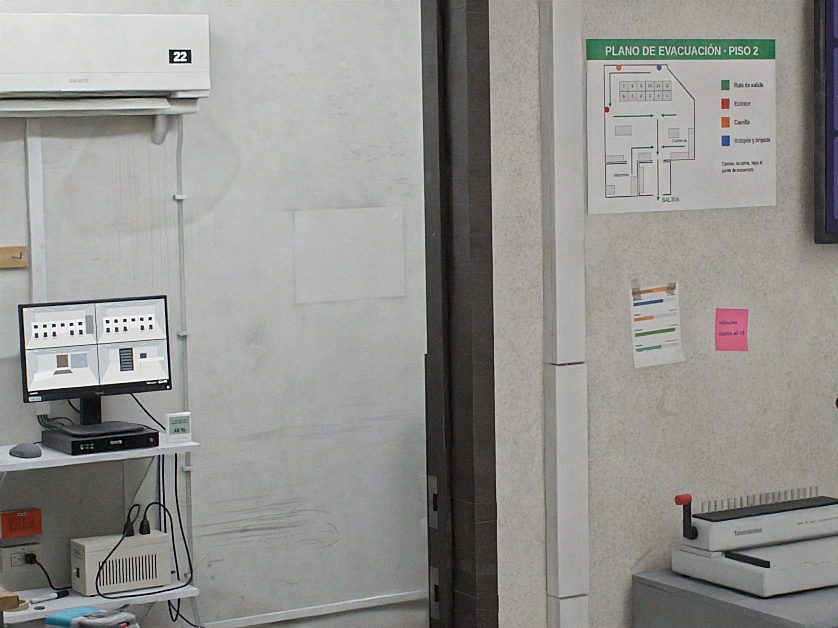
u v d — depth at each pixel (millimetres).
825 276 3932
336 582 6560
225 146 6258
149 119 6126
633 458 3730
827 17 3787
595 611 3710
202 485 6298
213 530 6327
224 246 6280
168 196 6174
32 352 5781
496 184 3540
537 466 3624
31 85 5720
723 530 3604
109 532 6153
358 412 6558
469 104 3487
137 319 5940
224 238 6278
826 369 3949
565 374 3592
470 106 3488
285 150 6362
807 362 3924
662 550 3778
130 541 5965
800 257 3897
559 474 3600
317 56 6396
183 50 5944
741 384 3845
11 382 5965
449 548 3614
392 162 6558
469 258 3512
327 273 6467
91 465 6109
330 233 6462
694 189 3755
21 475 6000
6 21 5671
